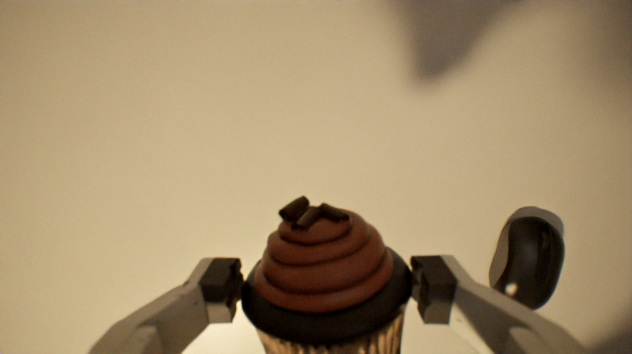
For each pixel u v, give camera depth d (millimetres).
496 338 72
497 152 283
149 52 305
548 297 256
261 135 300
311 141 297
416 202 292
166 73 305
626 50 270
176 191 311
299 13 291
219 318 90
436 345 298
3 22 316
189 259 314
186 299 81
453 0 279
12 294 333
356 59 289
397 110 289
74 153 317
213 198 308
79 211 321
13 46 316
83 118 315
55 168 320
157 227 315
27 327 333
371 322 74
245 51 297
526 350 58
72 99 314
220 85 301
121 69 308
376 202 295
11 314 334
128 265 320
